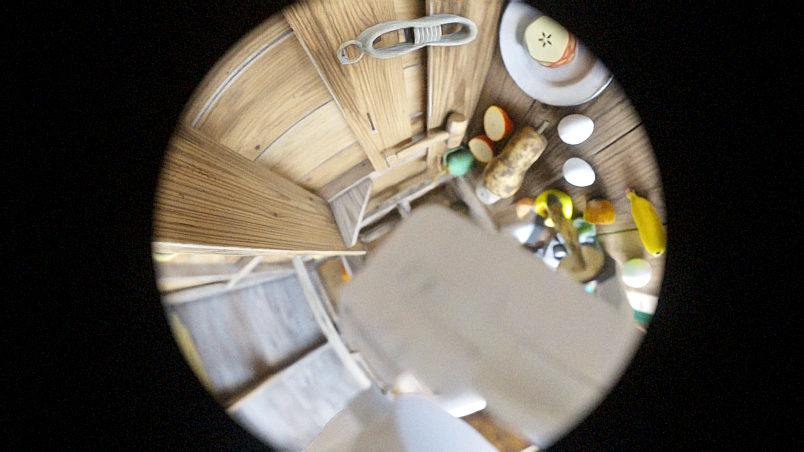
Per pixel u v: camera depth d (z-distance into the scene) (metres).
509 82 0.176
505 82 0.183
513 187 0.284
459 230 0.074
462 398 0.256
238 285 0.518
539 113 0.170
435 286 0.061
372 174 0.424
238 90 0.088
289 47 0.084
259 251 0.143
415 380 0.518
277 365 0.495
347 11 0.055
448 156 0.506
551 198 0.074
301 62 0.115
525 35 0.072
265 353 0.492
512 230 0.077
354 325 0.065
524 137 0.194
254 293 0.617
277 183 0.222
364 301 0.060
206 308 0.331
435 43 0.101
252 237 0.136
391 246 0.075
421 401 0.051
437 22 0.073
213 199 0.089
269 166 0.251
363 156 0.413
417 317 0.052
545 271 0.051
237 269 0.427
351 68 0.128
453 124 0.284
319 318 0.582
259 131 0.171
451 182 0.753
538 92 0.136
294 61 0.108
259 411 0.243
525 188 0.316
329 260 1.092
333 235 0.364
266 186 0.190
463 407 0.236
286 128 0.205
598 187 0.133
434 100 0.244
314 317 0.876
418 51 0.174
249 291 0.595
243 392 0.249
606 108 0.064
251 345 0.447
